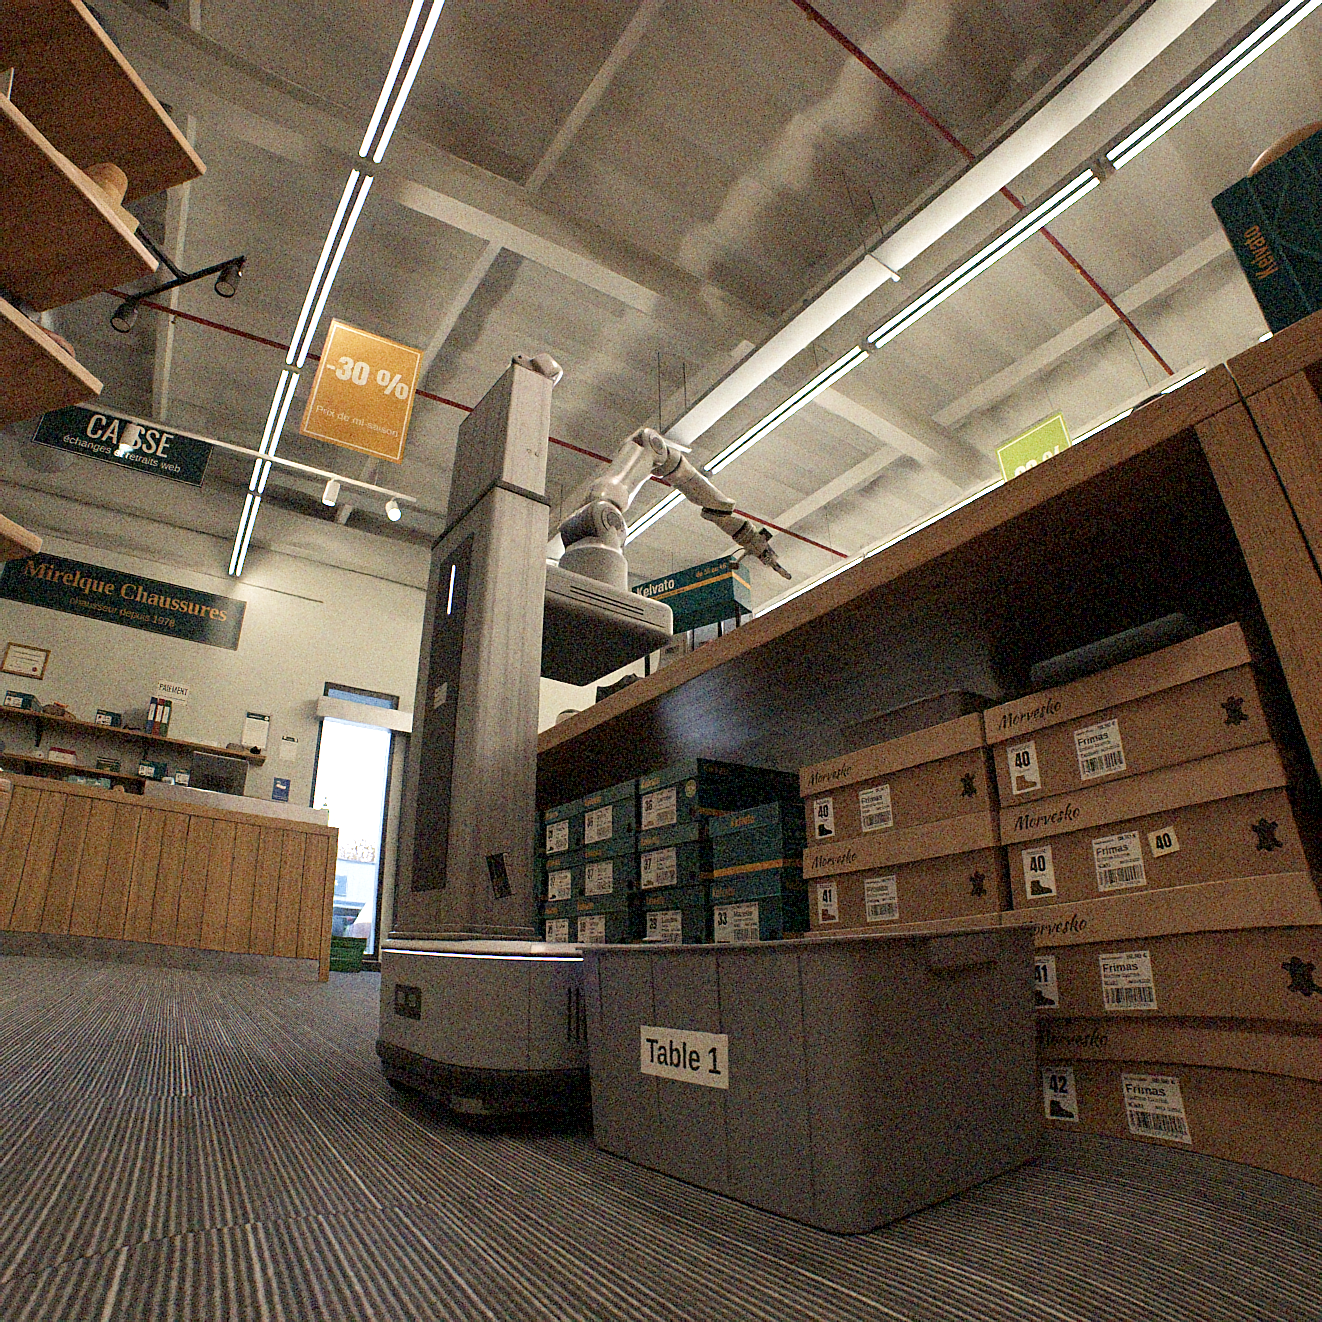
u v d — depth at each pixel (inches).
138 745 222.36
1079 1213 19.38
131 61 108.63
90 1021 54.10
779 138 147.86
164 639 237.74
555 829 73.65
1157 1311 14.68
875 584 43.75
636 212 168.76
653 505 223.77
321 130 128.88
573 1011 34.36
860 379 209.32
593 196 164.03
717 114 141.75
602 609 49.52
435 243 174.08
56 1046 42.64
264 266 175.84
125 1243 17.46
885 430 208.91
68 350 44.68
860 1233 19.25
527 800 40.66
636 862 60.55
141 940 136.52
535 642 44.23
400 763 274.44
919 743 39.68
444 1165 26.49
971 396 220.90
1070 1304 14.81
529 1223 20.64
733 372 176.18
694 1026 26.43
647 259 171.31
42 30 47.21
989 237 132.60
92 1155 23.65
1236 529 26.40
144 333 191.64
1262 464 25.86
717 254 180.73
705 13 121.91
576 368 220.60
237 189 154.26
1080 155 146.33
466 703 41.53
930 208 129.59
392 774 271.30
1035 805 33.37
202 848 150.27
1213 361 199.28
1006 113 132.54
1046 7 119.02
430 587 51.31
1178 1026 25.17
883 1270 16.73
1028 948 27.14
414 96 137.74
